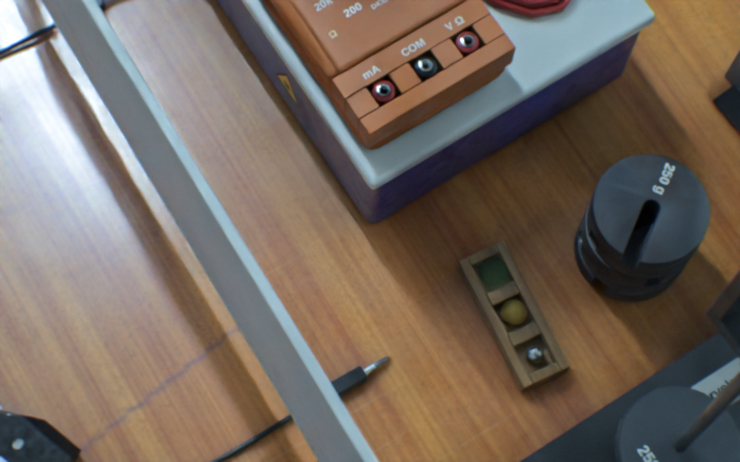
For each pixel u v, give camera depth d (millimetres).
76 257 875
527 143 905
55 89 908
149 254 877
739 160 904
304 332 864
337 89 789
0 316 863
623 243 813
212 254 719
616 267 833
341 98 791
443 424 850
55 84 909
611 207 820
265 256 878
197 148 898
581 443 820
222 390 853
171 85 911
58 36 919
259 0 839
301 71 826
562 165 901
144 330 863
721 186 899
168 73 913
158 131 663
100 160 895
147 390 852
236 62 917
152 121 664
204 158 897
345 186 879
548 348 855
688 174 827
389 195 848
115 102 762
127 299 868
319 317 867
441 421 850
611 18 841
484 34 799
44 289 869
